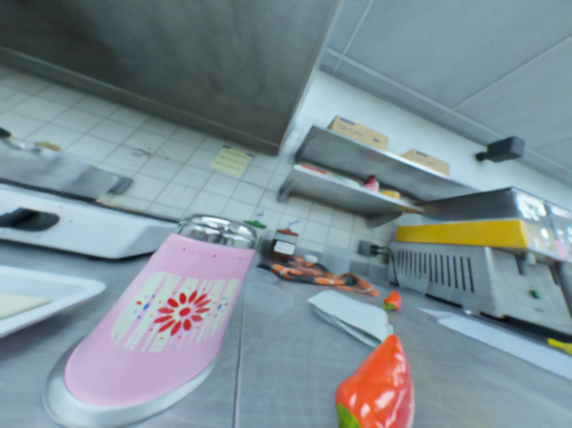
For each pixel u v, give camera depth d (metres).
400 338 0.143
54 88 0.593
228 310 0.076
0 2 0.620
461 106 1.134
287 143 0.811
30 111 0.547
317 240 0.676
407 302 0.323
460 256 0.455
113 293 0.105
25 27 0.617
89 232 0.157
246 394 0.060
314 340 0.107
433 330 0.187
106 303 0.094
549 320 0.382
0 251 0.126
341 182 0.517
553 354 0.197
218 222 0.076
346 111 1.035
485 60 0.878
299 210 0.699
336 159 0.737
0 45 0.571
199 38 0.580
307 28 0.485
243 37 0.545
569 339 0.275
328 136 0.604
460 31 0.798
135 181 0.563
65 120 0.567
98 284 0.094
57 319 0.074
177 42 0.611
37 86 0.579
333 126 0.622
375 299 0.279
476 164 1.260
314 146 0.682
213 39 0.572
